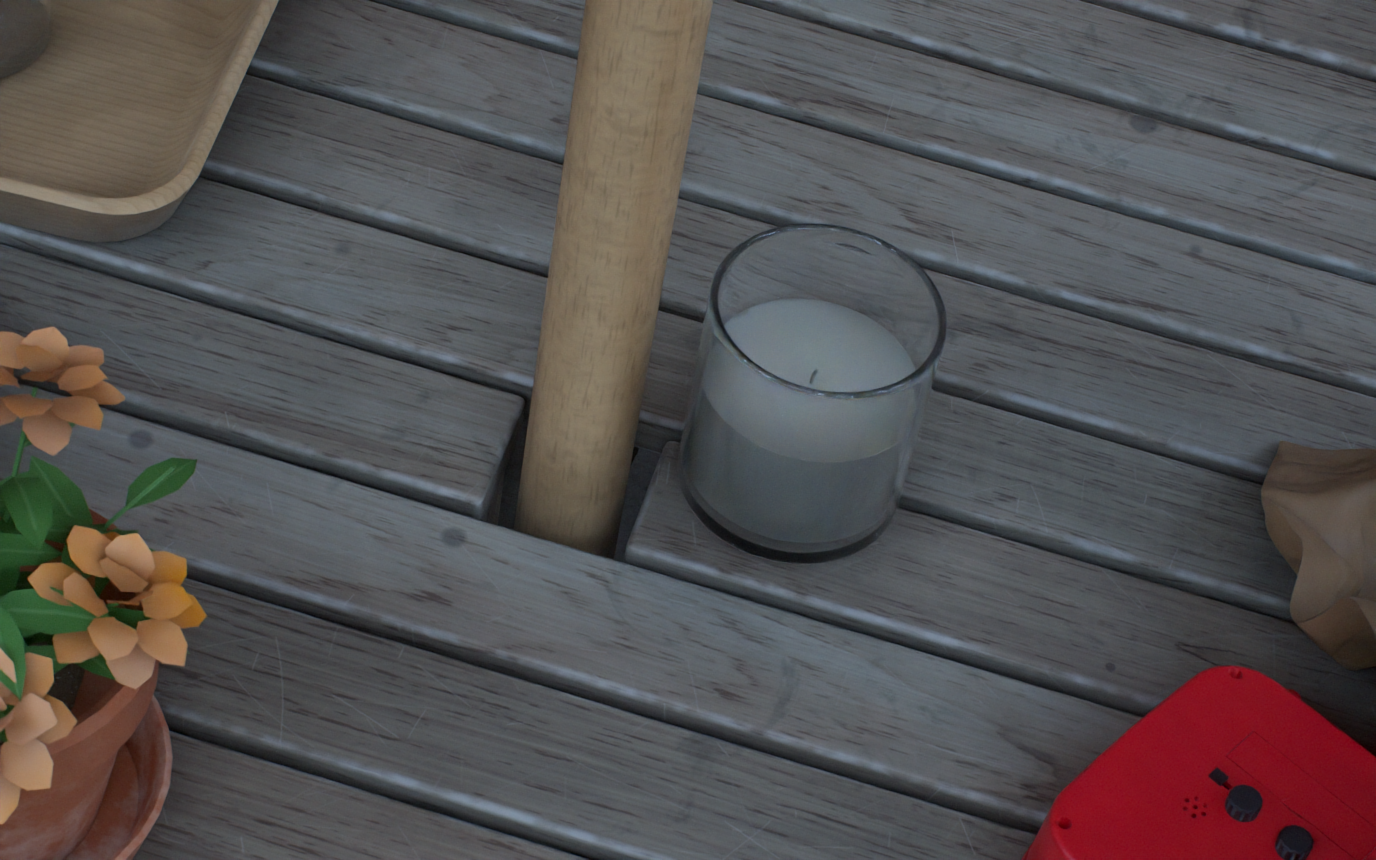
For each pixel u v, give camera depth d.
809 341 1.053
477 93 1.193
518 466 2.043
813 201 1.177
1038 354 1.138
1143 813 0.959
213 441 1.061
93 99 1.155
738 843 0.978
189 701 0.988
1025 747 1.018
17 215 1.099
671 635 1.030
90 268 1.117
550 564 1.043
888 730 1.015
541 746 0.993
